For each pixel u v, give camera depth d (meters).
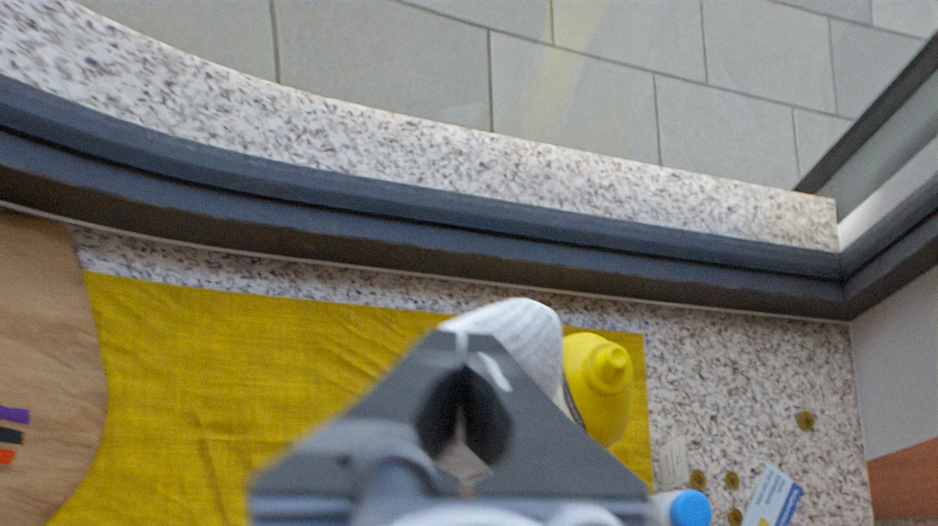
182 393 0.555
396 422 0.153
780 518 0.741
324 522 0.127
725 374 0.752
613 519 0.121
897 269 0.704
